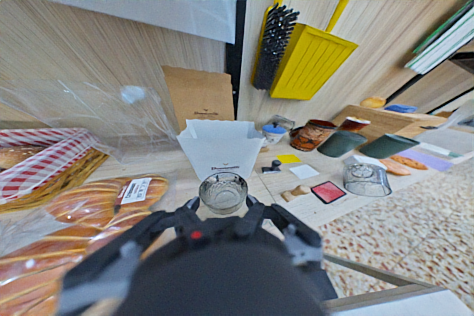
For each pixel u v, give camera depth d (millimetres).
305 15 241
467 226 1062
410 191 1386
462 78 629
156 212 90
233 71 277
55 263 103
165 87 283
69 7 166
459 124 1558
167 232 163
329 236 859
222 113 279
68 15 170
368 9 261
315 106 494
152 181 181
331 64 298
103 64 222
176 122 375
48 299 95
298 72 299
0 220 139
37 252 103
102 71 230
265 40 222
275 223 102
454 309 223
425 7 289
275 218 108
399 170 341
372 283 669
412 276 715
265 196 232
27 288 91
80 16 174
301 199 236
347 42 254
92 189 156
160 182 189
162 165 275
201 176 211
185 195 215
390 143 369
